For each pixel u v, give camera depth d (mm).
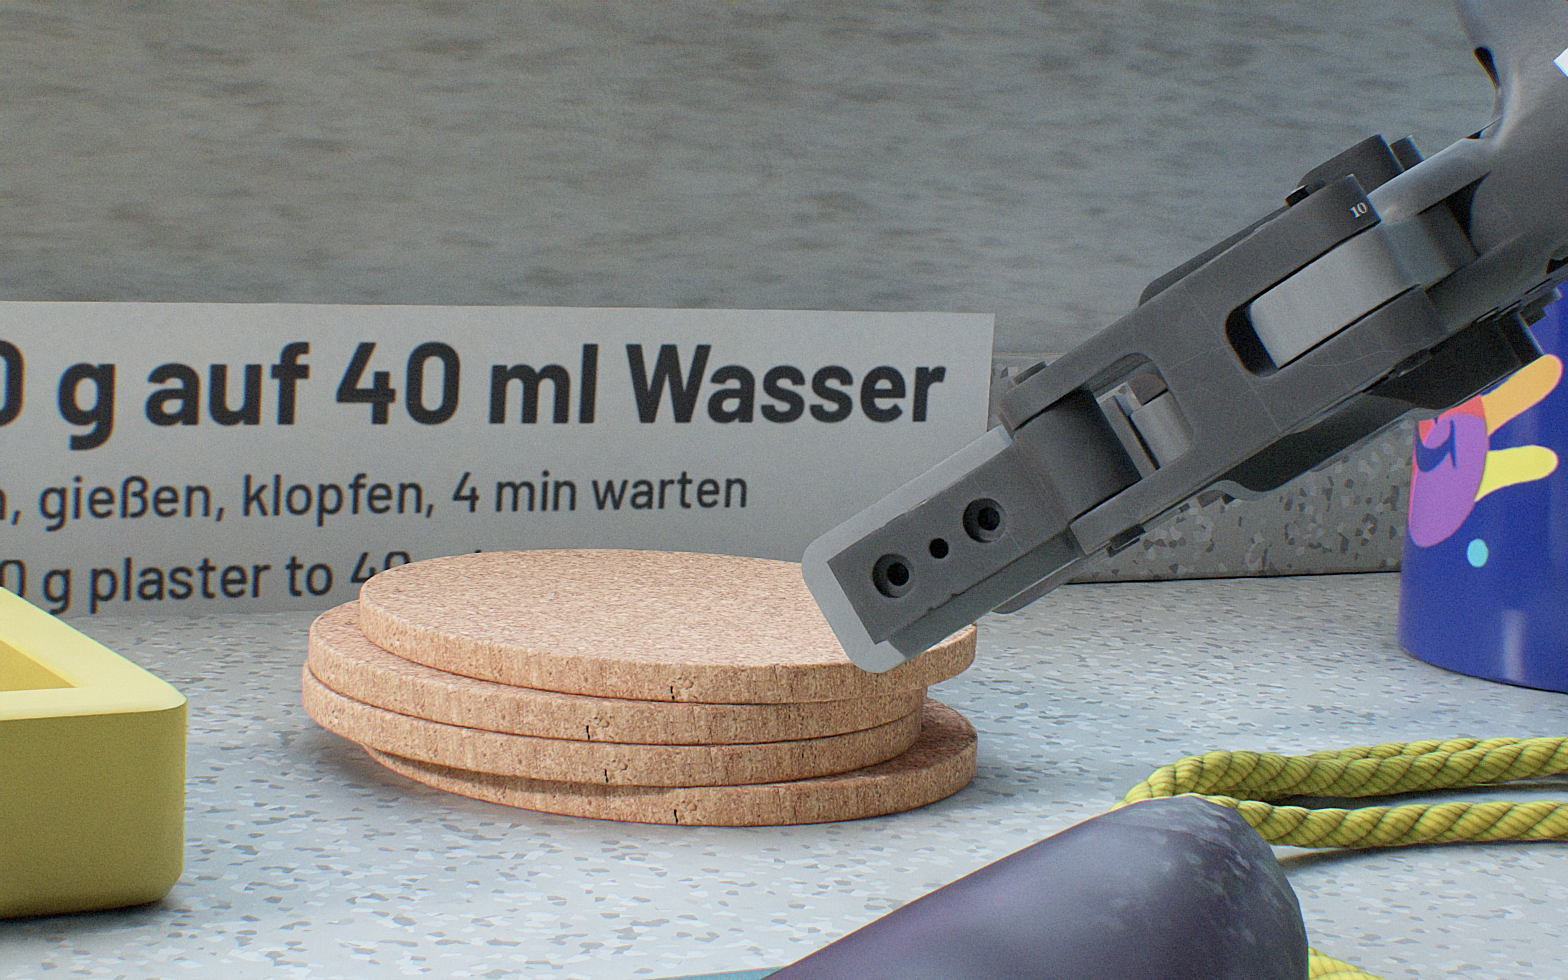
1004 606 515
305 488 599
